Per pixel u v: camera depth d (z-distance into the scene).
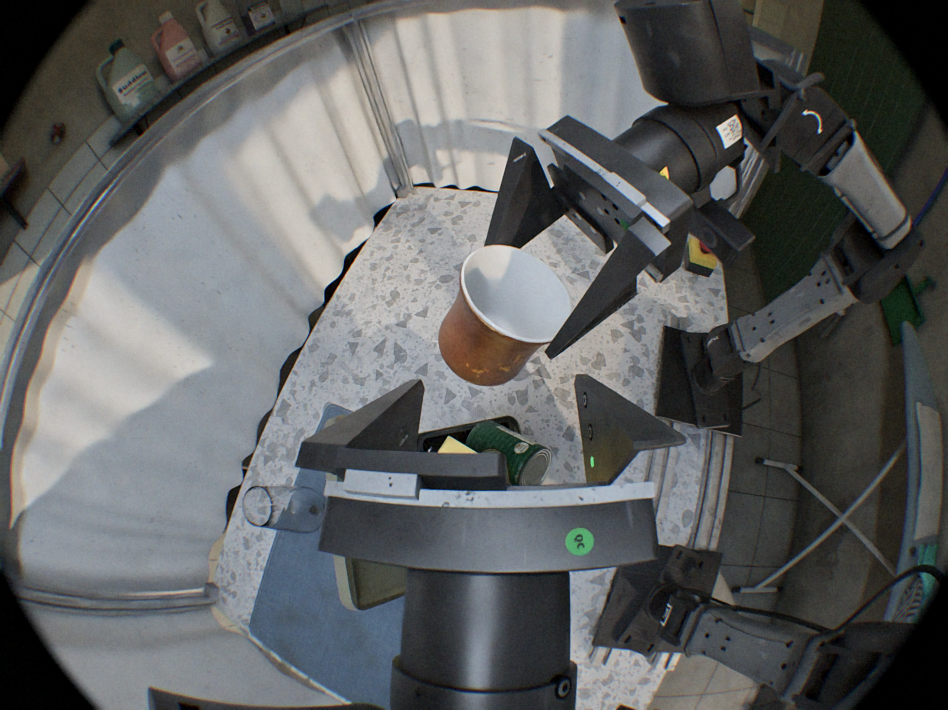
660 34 0.090
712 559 0.371
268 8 0.638
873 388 0.630
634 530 0.073
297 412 0.636
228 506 0.806
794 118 0.099
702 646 0.193
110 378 0.281
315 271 0.729
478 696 0.051
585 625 0.397
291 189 0.557
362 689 0.362
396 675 0.062
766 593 0.794
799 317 0.273
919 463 0.227
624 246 0.137
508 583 0.073
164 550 0.376
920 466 0.222
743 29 0.066
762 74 0.088
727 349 0.390
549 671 0.060
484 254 0.222
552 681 0.057
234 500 0.890
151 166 0.265
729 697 0.564
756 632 0.146
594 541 0.073
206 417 0.481
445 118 0.688
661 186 0.128
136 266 0.297
